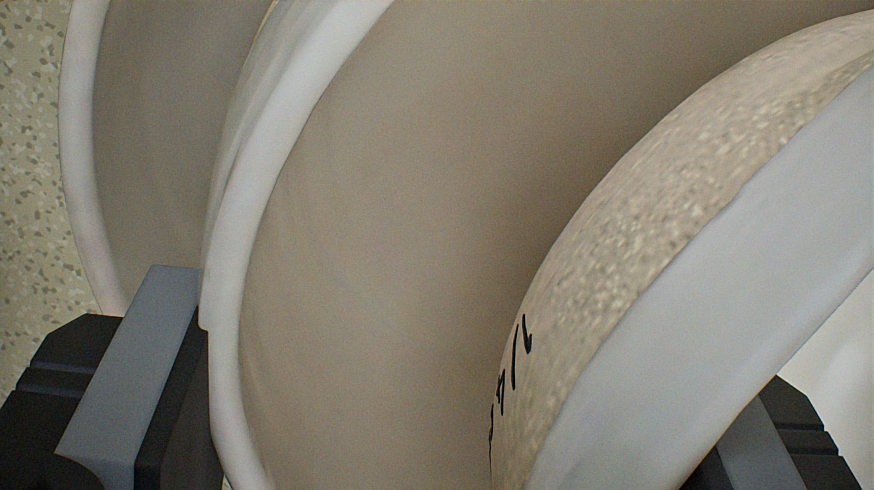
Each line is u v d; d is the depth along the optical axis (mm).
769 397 107
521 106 146
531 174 151
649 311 92
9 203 380
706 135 99
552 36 142
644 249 95
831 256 84
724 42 149
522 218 153
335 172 138
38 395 96
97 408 87
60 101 125
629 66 147
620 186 102
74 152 127
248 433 108
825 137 89
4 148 370
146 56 137
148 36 136
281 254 129
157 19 137
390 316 146
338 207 139
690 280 90
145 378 92
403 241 147
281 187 127
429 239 149
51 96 356
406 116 141
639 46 146
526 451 101
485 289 154
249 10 152
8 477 72
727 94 102
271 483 113
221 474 118
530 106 146
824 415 144
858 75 93
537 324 103
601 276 97
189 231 149
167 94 144
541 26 141
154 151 143
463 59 140
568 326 99
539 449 99
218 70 151
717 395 85
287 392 126
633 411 90
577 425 94
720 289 88
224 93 153
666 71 149
